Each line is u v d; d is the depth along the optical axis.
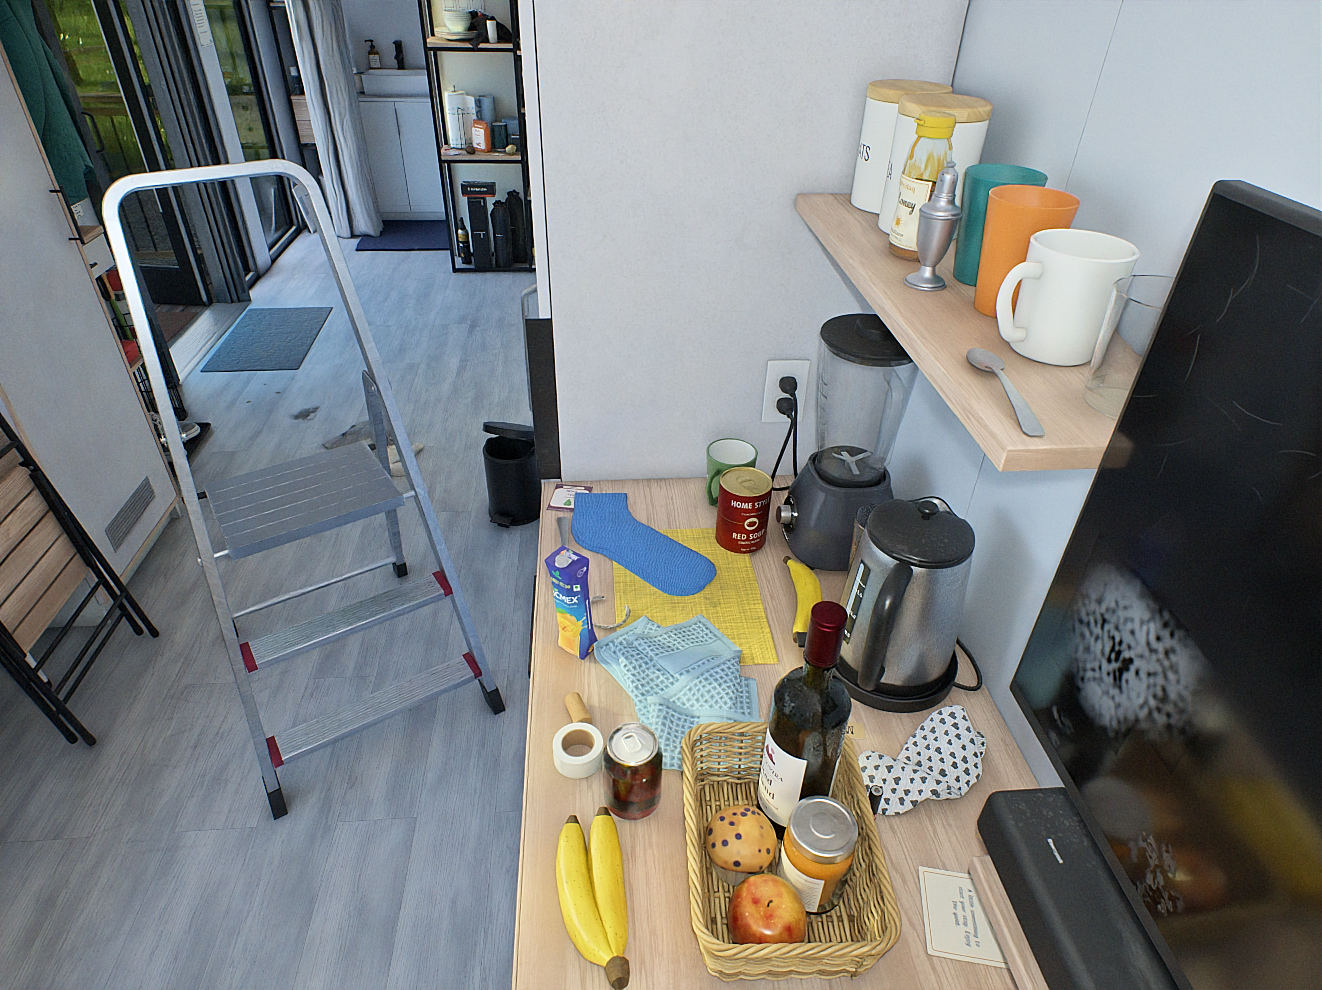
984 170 0.846
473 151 4.481
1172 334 0.486
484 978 1.607
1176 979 0.500
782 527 1.289
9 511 1.904
